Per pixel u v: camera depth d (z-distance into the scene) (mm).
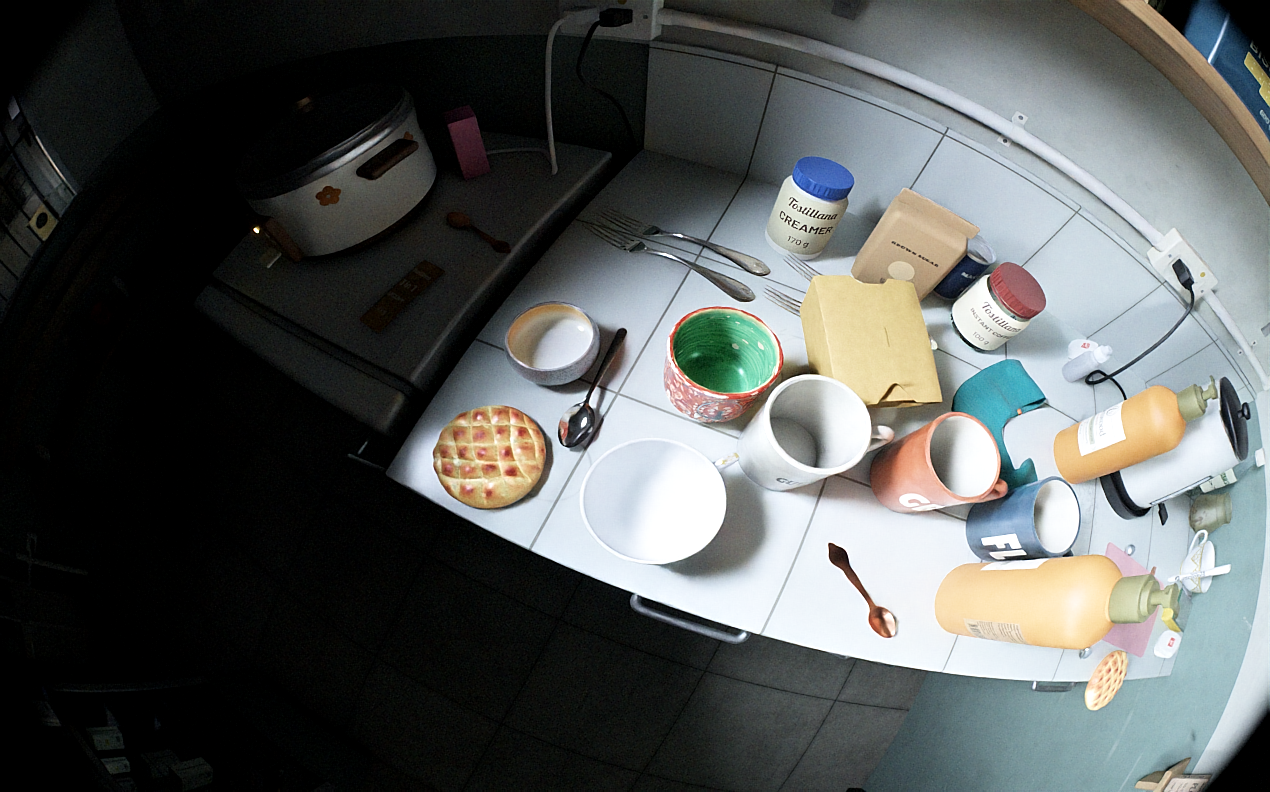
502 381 394
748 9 315
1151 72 115
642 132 541
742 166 526
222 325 416
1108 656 253
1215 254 205
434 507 1103
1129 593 134
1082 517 348
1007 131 296
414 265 452
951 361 429
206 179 1136
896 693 899
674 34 375
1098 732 269
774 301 435
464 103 570
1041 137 288
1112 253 334
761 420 296
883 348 344
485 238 467
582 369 372
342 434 1173
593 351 372
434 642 936
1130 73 139
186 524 951
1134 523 340
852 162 448
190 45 381
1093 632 148
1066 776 243
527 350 402
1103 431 307
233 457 1098
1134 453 266
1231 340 254
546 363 397
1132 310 373
